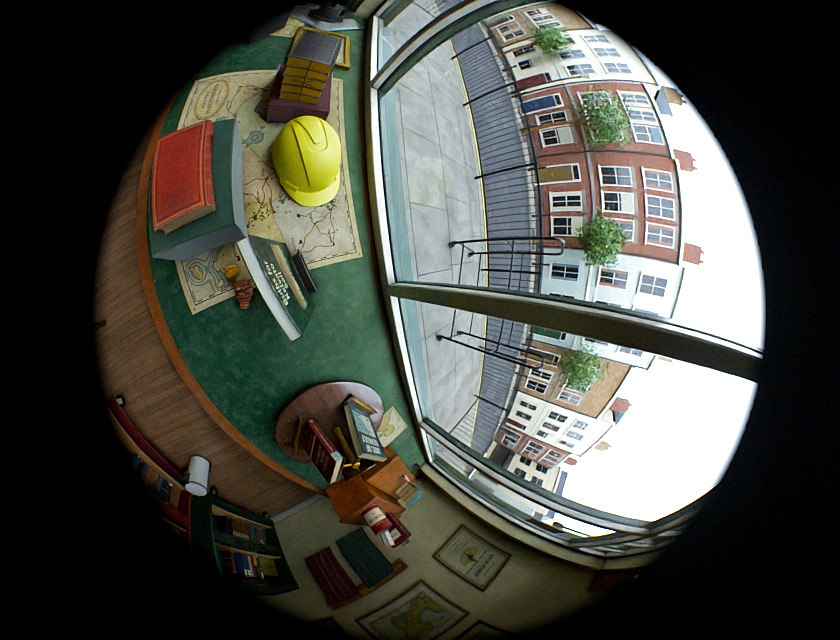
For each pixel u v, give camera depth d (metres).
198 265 0.168
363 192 0.478
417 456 1.148
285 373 0.402
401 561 0.435
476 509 0.799
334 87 0.212
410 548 0.569
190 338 0.166
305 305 0.348
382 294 0.689
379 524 0.393
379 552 0.481
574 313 0.207
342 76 0.196
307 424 0.389
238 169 0.153
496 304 0.313
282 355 0.392
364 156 0.430
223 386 0.241
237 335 0.281
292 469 0.394
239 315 0.282
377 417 0.644
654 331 0.108
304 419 0.388
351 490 0.537
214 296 0.219
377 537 0.649
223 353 0.248
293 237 0.360
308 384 0.466
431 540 0.646
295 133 0.169
